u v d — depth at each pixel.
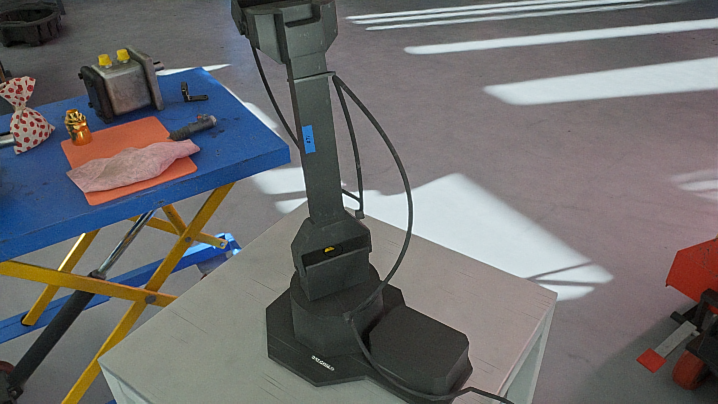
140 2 4.527
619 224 2.125
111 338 1.226
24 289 1.936
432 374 0.693
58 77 3.376
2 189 1.055
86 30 4.030
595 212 2.187
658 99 2.928
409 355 0.717
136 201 1.031
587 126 2.724
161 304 1.237
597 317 1.764
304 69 0.630
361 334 0.762
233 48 3.671
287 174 2.463
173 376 0.767
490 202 2.258
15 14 3.989
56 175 1.089
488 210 2.216
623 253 1.996
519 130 2.712
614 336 1.702
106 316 1.826
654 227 2.105
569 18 3.944
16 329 1.516
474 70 3.286
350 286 0.779
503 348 0.789
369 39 3.730
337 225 0.722
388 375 0.697
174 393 0.746
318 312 0.742
